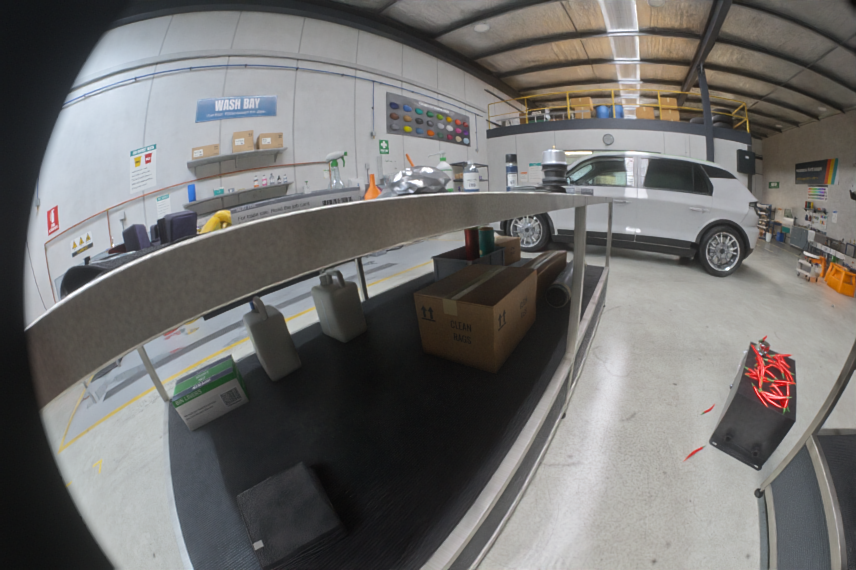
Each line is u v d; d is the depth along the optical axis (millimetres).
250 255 77
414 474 438
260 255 81
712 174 2196
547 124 6295
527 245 3716
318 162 3288
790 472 275
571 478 681
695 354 1194
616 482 633
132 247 196
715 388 914
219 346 1387
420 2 2827
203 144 1632
